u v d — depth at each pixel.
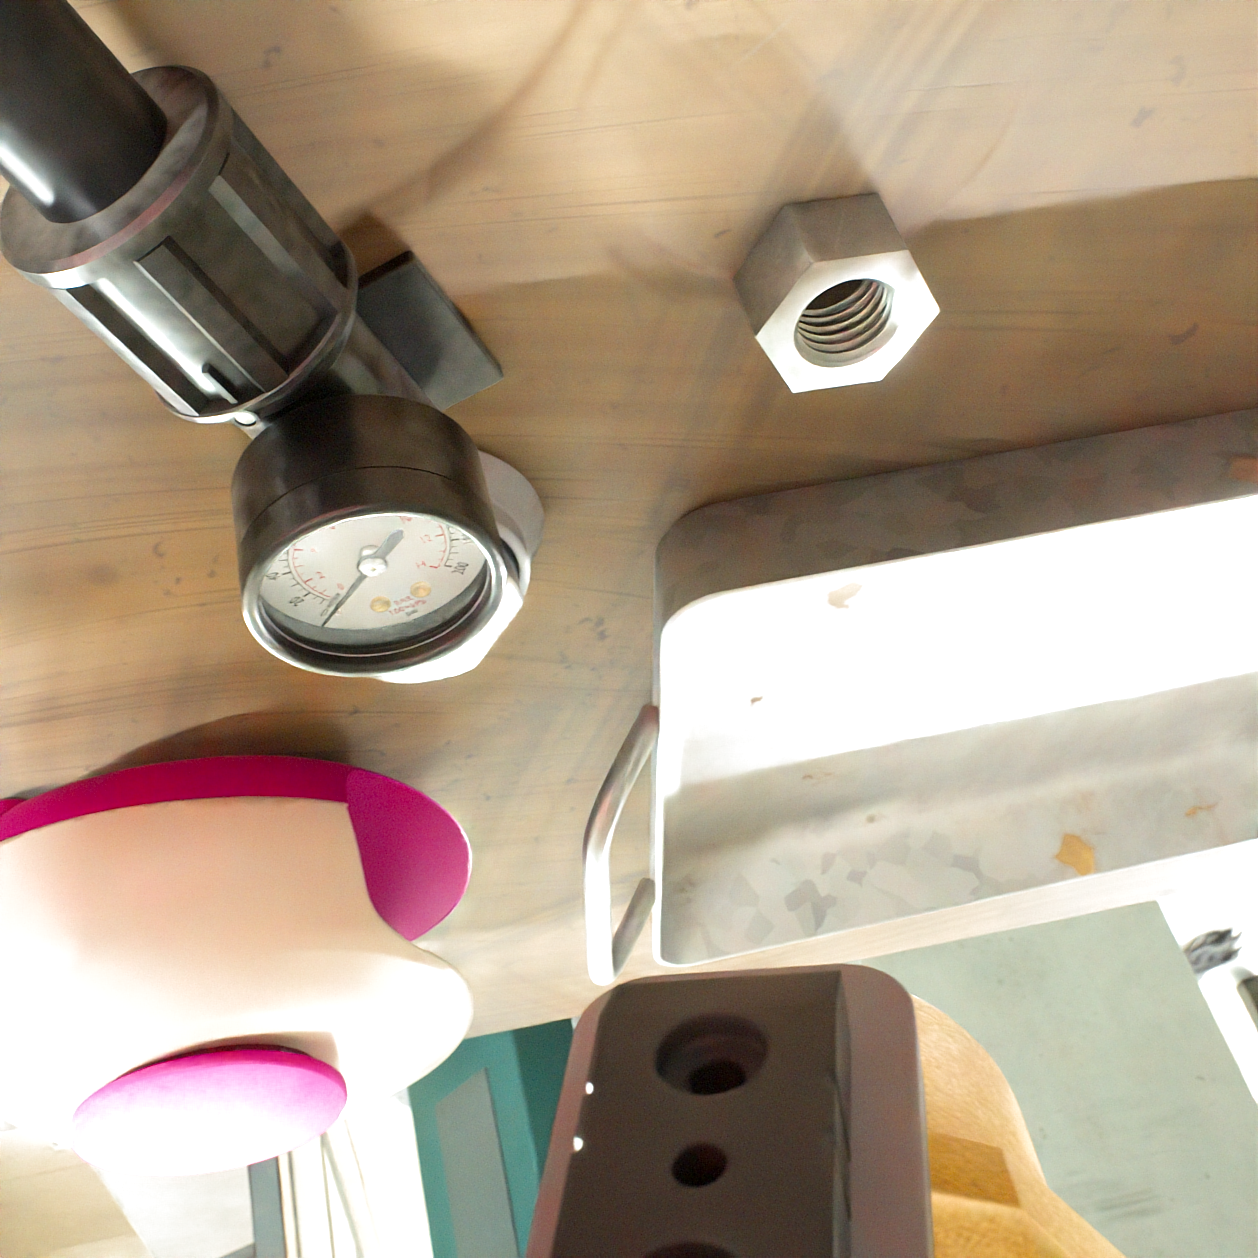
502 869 0.433
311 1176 2.178
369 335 0.246
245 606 0.231
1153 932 1.709
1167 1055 1.620
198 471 0.288
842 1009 0.091
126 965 0.309
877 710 0.408
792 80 0.251
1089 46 0.260
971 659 0.399
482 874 0.433
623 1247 0.075
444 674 0.315
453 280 0.267
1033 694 0.421
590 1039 0.098
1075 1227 0.099
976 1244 0.094
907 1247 0.080
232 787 0.324
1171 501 0.319
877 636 0.380
